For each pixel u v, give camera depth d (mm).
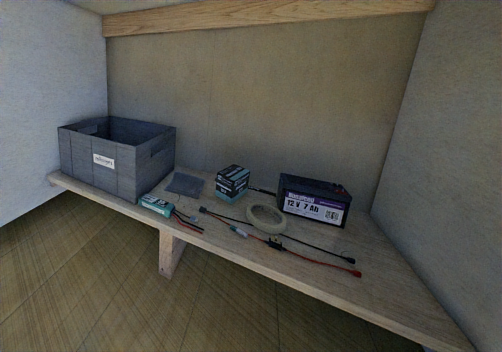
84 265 571
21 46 587
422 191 398
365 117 555
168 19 713
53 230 693
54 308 465
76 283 522
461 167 330
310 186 513
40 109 661
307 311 476
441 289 336
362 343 422
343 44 550
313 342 420
